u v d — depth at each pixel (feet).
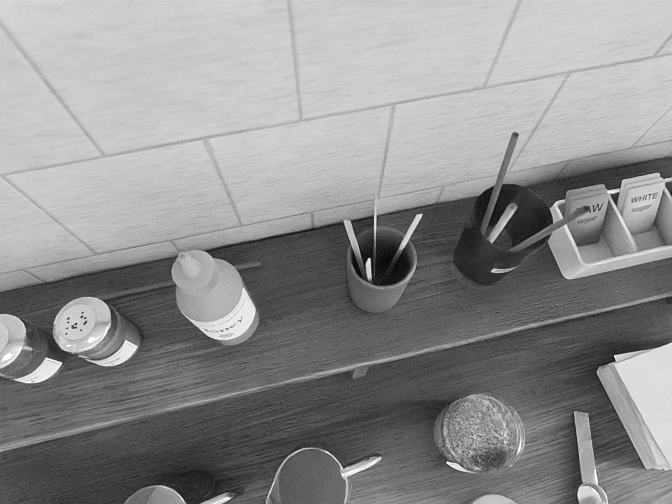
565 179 1.876
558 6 1.051
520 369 1.984
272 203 1.560
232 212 1.555
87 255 1.600
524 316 1.647
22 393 1.541
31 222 1.351
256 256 1.740
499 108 1.357
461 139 1.463
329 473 1.749
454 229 1.785
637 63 1.309
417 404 1.927
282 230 1.759
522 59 1.186
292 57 1.013
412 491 1.798
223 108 1.107
